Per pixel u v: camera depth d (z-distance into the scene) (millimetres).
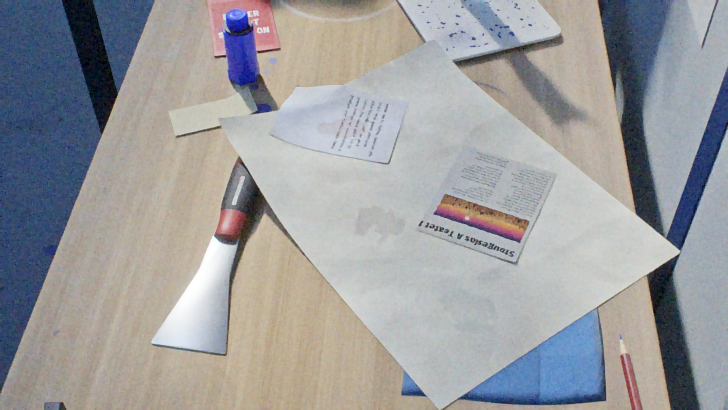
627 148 1151
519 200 790
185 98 887
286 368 676
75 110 2208
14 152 2108
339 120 861
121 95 890
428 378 669
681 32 936
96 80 1606
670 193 948
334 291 725
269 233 767
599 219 775
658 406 653
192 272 739
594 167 819
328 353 685
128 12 2483
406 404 655
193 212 784
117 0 2522
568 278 732
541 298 718
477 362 678
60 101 2231
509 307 712
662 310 957
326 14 980
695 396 836
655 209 1004
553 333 695
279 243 759
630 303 716
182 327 699
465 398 658
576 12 981
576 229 767
